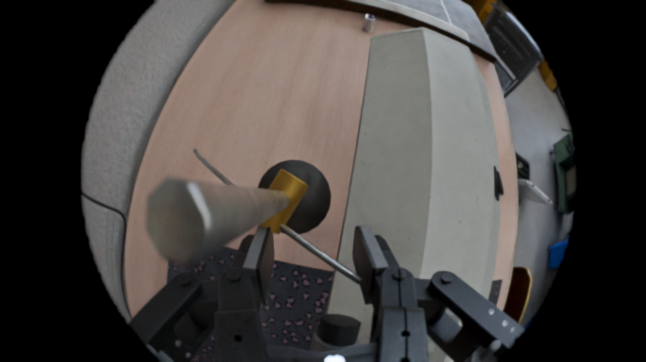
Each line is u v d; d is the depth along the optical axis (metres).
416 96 0.191
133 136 0.376
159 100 0.444
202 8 0.445
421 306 0.071
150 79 0.378
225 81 0.432
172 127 0.396
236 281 0.069
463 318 0.055
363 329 0.148
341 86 0.447
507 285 0.363
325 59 0.465
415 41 0.212
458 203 0.159
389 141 0.192
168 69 0.435
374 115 0.209
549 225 1.239
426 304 0.070
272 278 0.343
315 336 0.099
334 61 0.465
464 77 0.197
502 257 0.380
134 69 0.301
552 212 1.277
